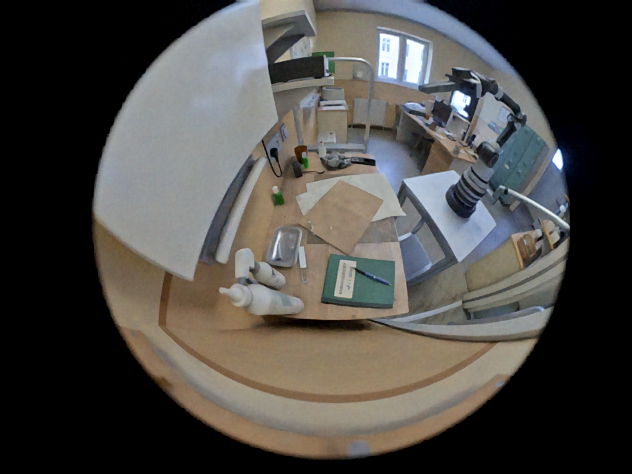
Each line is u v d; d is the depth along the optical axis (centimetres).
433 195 55.5
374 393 6.5
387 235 49.8
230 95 12.3
